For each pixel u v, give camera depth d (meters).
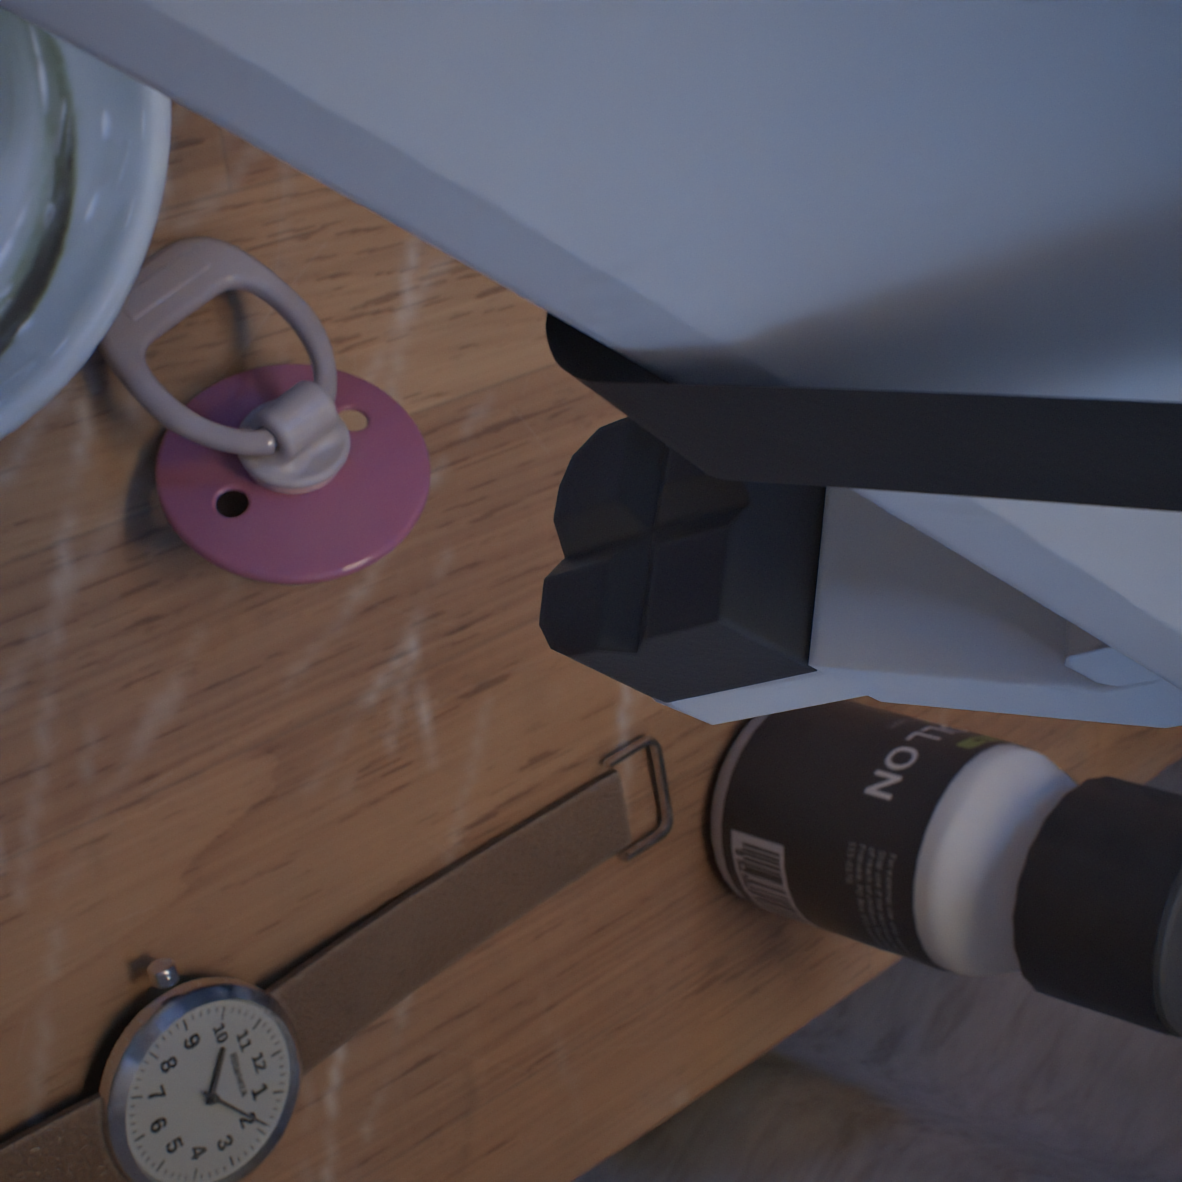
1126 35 0.060
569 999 0.413
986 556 0.098
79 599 0.320
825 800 0.408
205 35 0.066
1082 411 0.072
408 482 0.321
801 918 0.425
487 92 0.068
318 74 0.068
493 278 0.081
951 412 0.076
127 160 0.289
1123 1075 0.461
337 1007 0.364
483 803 0.387
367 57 0.066
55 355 0.284
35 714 0.318
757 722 0.430
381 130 0.070
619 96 0.067
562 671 0.395
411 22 0.064
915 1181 0.425
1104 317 0.075
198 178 0.321
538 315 0.375
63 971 0.329
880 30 0.062
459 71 0.067
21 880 0.321
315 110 0.070
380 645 0.364
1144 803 0.375
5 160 0.287
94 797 0.328
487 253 0.078
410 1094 0.387
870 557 0.139
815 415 0.081
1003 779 0.392
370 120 0.070
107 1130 0.330
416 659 0.370
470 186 0.073
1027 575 0.099
